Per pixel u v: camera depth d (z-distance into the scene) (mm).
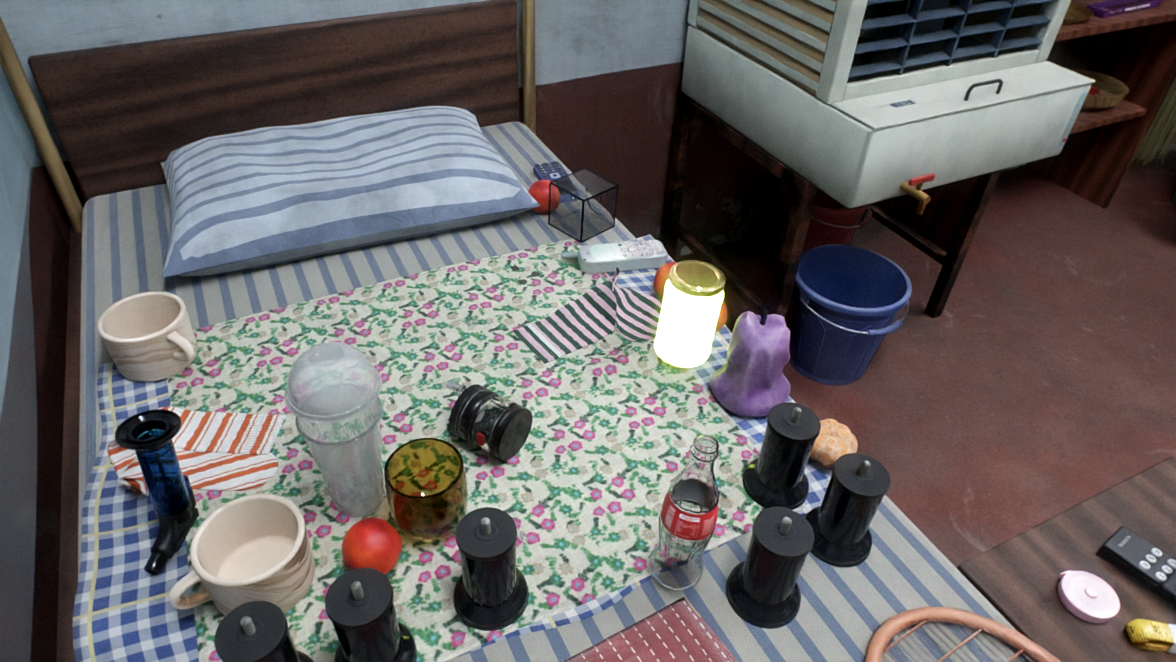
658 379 984
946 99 1362
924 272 2096
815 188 1455
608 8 1593
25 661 745
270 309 1075
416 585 749
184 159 1224
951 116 1332
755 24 1461
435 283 1130
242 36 1281
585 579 759
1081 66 2337
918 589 762
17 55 1199
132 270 1138
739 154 1996
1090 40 2293
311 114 1407
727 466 876
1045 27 1483
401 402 941
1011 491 1518
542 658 698
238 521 746
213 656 689
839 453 852
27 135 1270
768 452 804
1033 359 1828
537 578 758
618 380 981
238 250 1094
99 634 702
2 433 851
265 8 1315
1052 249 2203
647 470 868
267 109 1368
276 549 766
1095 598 848
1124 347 1871
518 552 781
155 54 1240
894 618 723
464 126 1327
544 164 1395
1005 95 1384
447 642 705
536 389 962
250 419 909
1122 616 848
